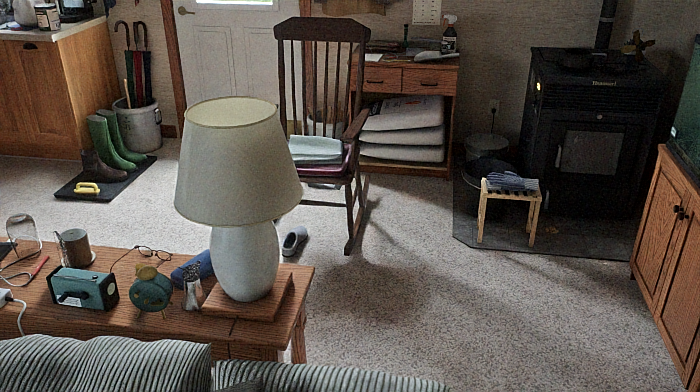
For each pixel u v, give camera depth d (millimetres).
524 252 3104
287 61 4114
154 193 3723
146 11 4115
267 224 1497
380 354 2441
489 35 3800
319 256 3086
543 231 3280
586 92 3083
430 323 2612
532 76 3505
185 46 4190
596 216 3426
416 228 3334
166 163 4124
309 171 2931
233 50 4143
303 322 1797
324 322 2620
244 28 4051
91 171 3849
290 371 1180
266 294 1584
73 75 3860
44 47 3711
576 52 3194
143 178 3914
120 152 4080
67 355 1294
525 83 3903
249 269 1481
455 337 2531
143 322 1535
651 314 2664
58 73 3780
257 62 4145
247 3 3963
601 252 3092
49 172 4000
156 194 3711
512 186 3013
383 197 3665
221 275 1508
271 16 3986
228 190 1319
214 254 1492
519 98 3956
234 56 4163
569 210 3385
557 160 3202
